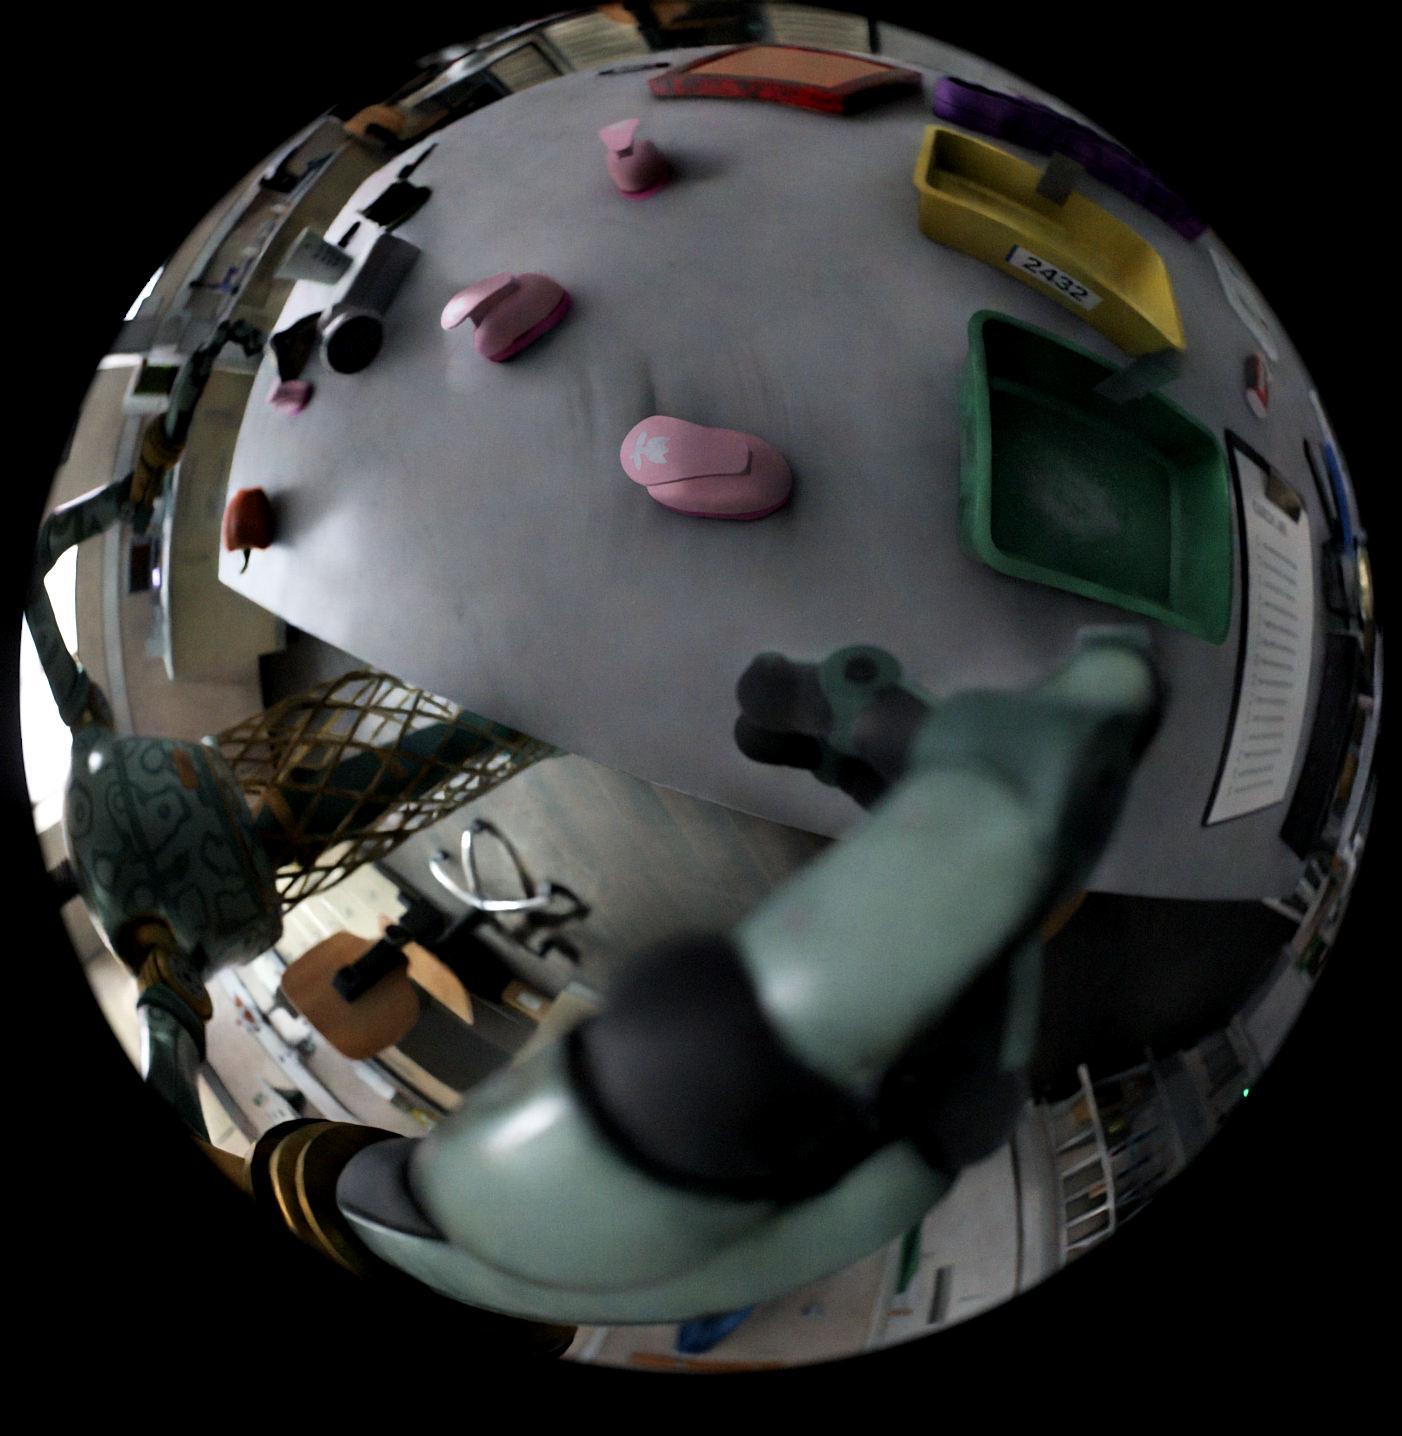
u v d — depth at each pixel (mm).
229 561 370
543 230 176
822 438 183
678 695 229
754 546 203
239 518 247
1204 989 706
